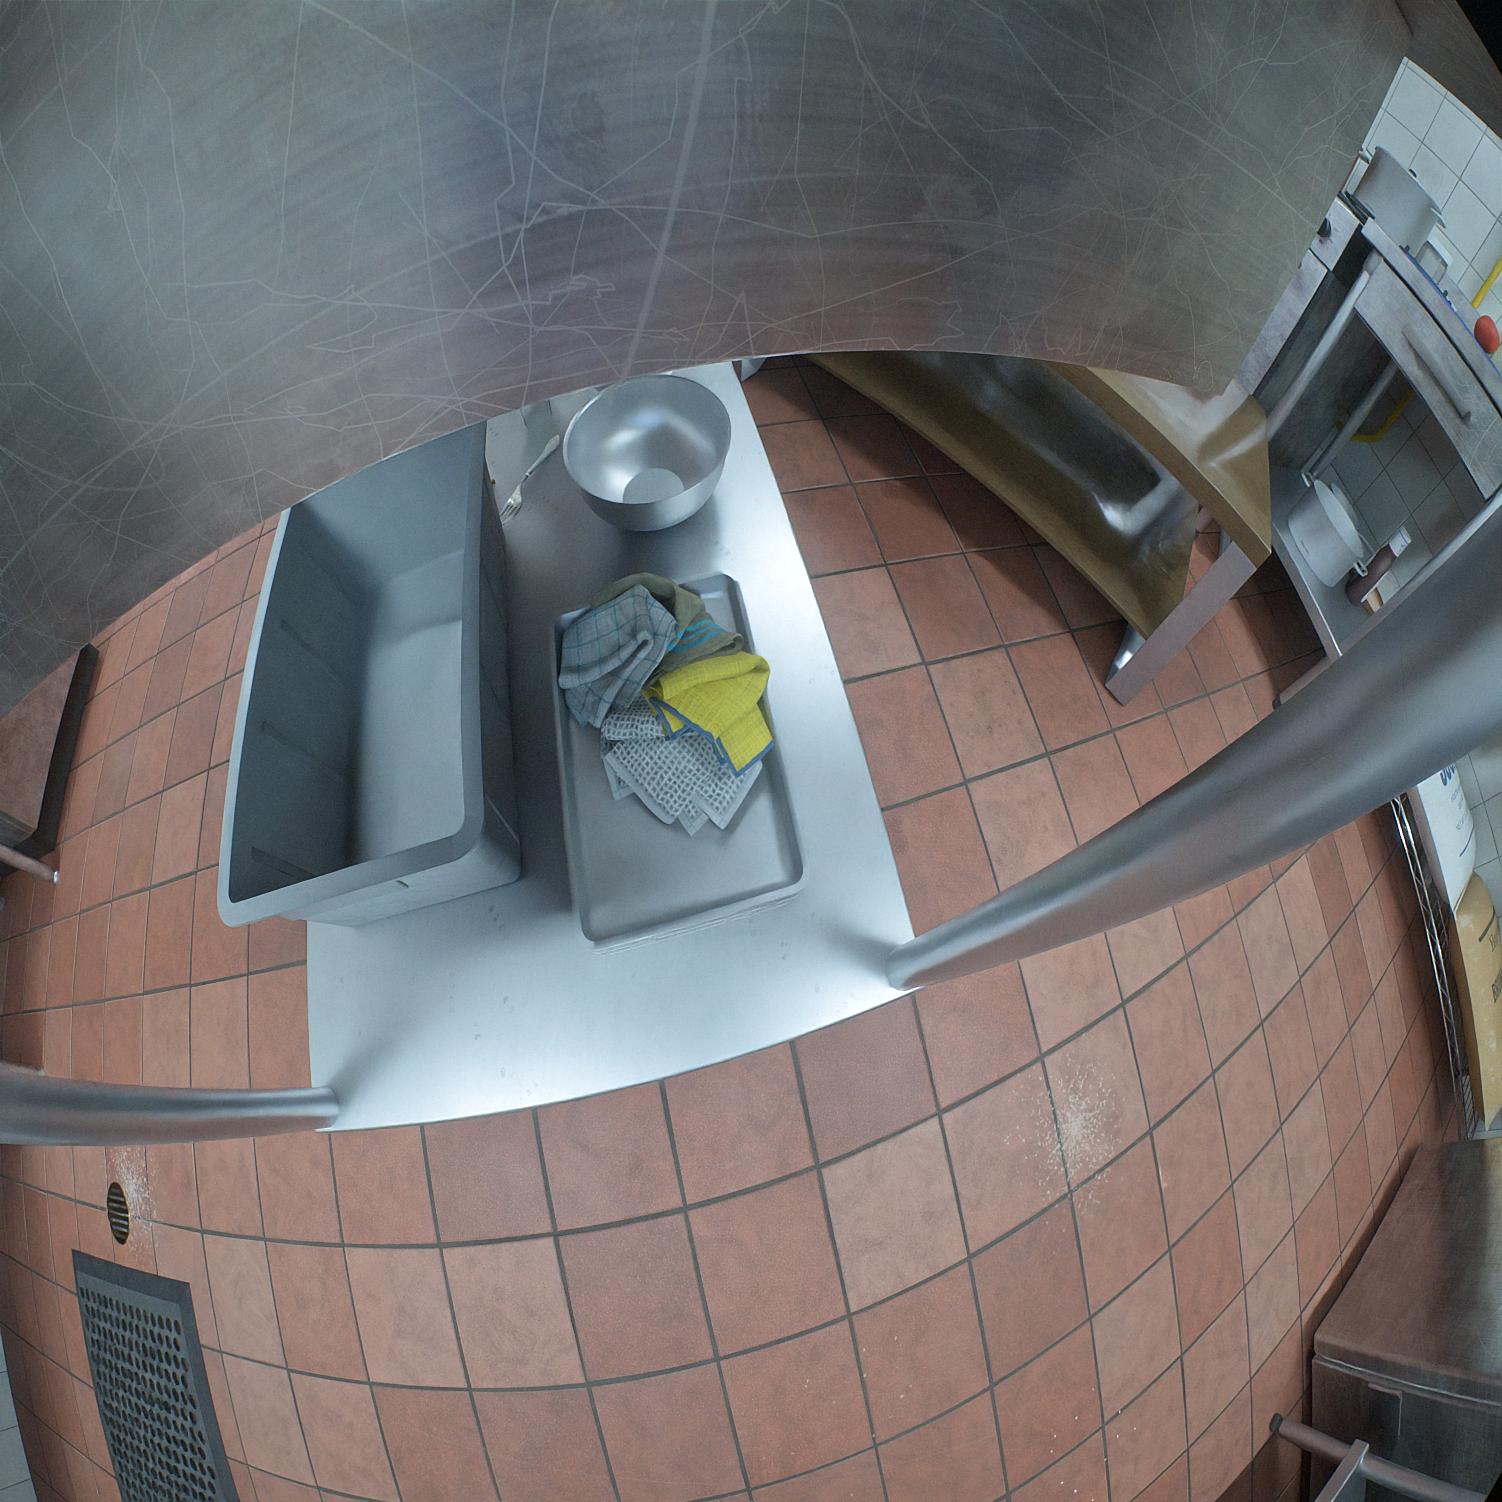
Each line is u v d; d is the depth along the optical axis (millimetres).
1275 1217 562
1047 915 246
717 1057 493
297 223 50
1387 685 68
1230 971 740
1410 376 371
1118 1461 451
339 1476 429
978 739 892
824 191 74
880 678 927
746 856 523
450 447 572
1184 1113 661
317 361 70
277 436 77
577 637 577
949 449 917
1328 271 482
